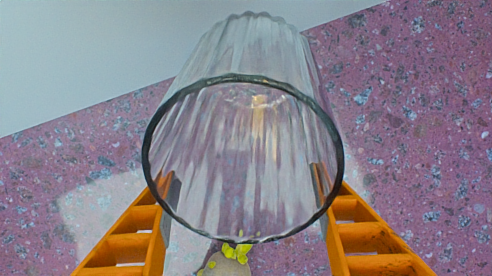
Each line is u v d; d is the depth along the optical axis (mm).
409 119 423
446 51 421
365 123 422
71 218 416
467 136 427
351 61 418
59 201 415
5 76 202
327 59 417
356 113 421
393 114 423
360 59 418
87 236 418
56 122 411
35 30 156
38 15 143
